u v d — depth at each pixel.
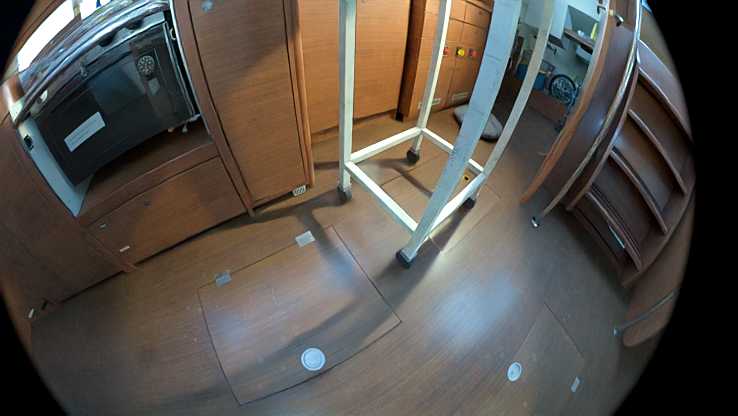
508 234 0.715
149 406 0.224
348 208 0.829
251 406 0.342
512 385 0.315
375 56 0.912
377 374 0.430
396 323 0.533
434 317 0.534
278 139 0.641
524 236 0.699
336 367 0.448
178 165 0.489
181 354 0.409
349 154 0.688
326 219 0.794
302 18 0.631
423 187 0.905
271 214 0.807
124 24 0.176
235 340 0.480
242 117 0.526
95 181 0.431
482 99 0.239
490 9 0.893
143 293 0.520
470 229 0.747
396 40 0.900
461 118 1.244
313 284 0.623
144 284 0.546
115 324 0.391
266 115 0.565
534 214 0.775
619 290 0.333
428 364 0.435
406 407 0.350
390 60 0.971
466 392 0.348
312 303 0.580
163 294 0.538
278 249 0.705
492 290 0.567
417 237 0.516
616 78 0.323
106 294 0.460
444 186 0.374
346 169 0.707
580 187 0.616
